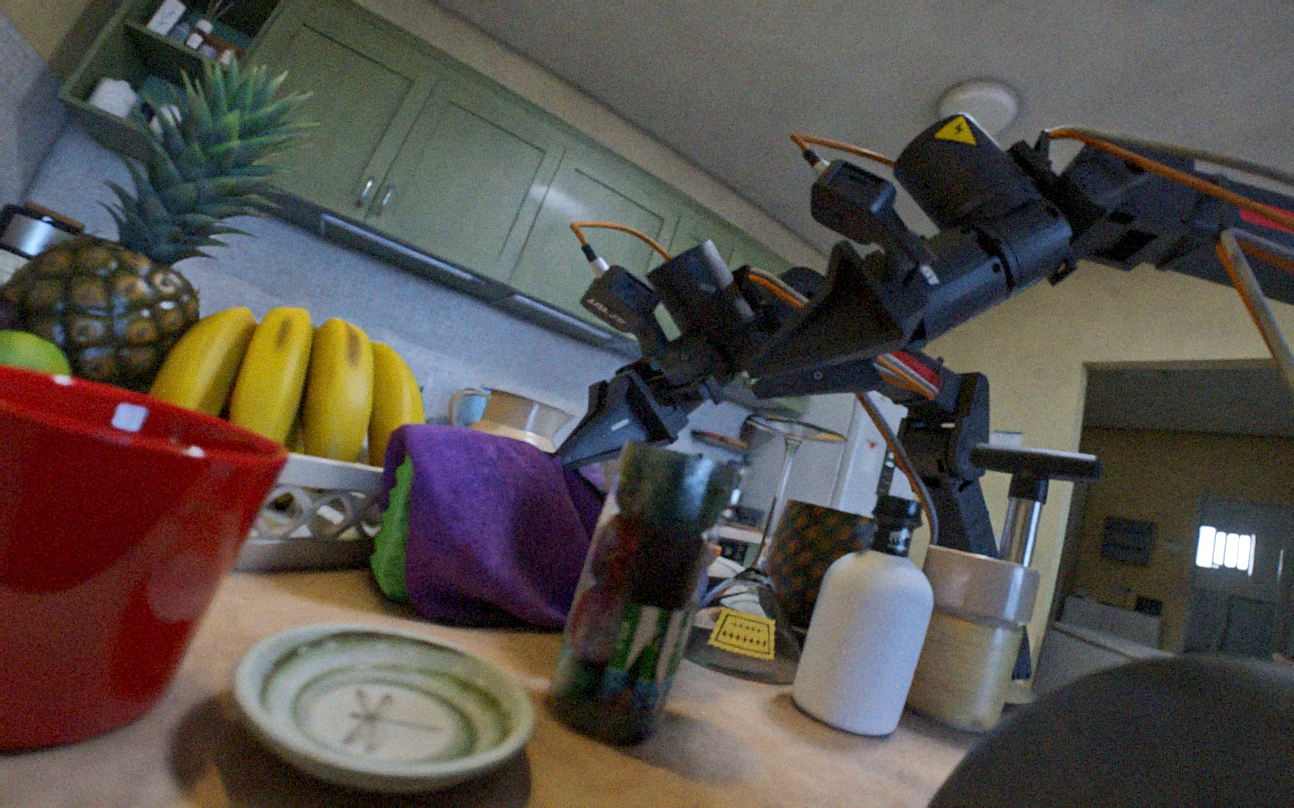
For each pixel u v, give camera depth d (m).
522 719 0.159
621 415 0.377
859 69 1.722
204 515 0.119
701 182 2.639
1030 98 1.588
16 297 0.252
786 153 2.325
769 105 2.045
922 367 0.503
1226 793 0.074
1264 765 0.070
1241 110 1.317
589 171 1.896
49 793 0.087
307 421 0.332
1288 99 1.222
